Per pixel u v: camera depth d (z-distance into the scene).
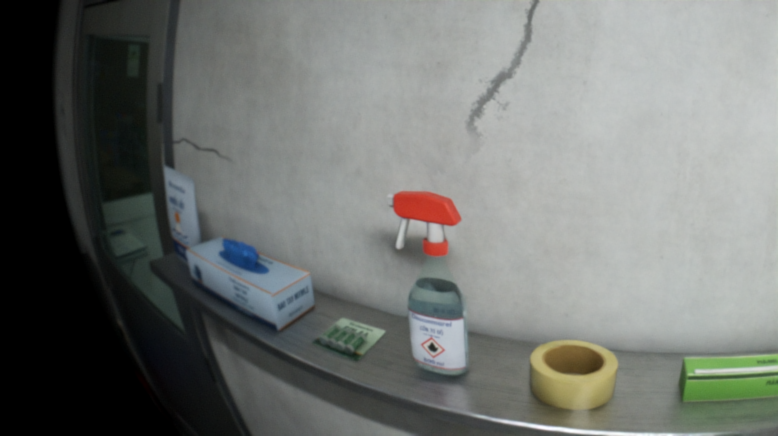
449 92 0.683
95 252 0.724
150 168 0.708
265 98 0.694
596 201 0.675
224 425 0.715
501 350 0.633
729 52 0.672
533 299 0.677
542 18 0.680
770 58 0.670
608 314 0.673
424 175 0.683
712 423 0.473
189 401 0.723
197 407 0.721
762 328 0.666
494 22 0.682
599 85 0.677
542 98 0.679
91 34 0.732
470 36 0.683
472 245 0.680
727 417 0.484
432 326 0.532
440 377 0.528
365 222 0.686
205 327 0.700
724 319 0.668
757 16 0.671
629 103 0.675
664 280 0.671
